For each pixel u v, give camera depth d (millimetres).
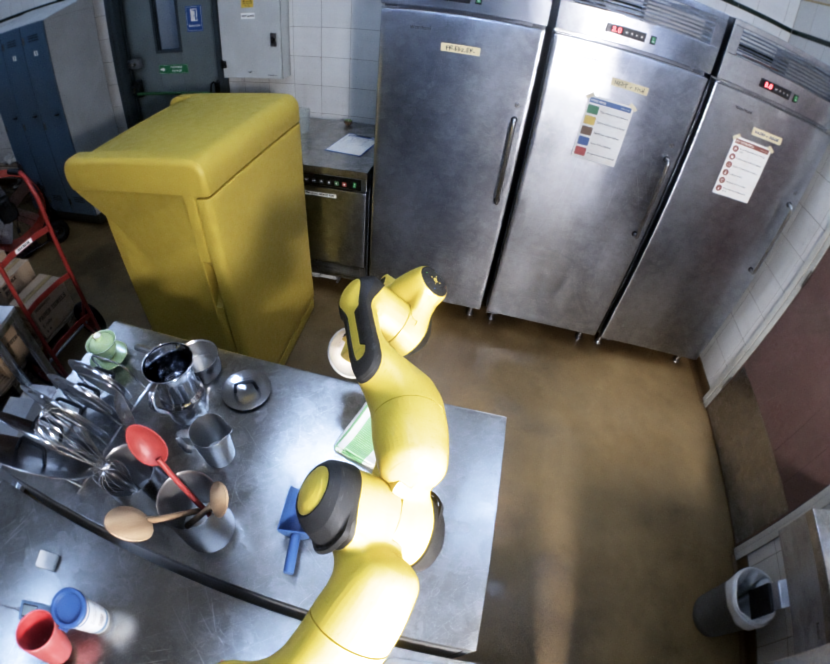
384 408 597
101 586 778
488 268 2376
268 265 1907
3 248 2750
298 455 1026
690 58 1369
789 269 1750
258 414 1097
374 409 621
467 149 1931
